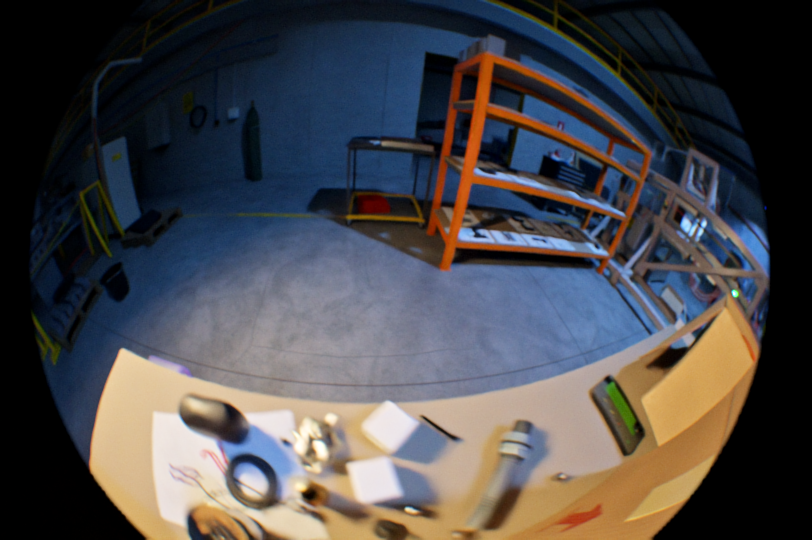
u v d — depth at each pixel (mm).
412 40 2424
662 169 3591
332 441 209
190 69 1854
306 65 2512
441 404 262
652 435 152
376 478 154
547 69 2596
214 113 2618
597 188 2060
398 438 191
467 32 2303
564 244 1924
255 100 2700
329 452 190
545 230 2118
